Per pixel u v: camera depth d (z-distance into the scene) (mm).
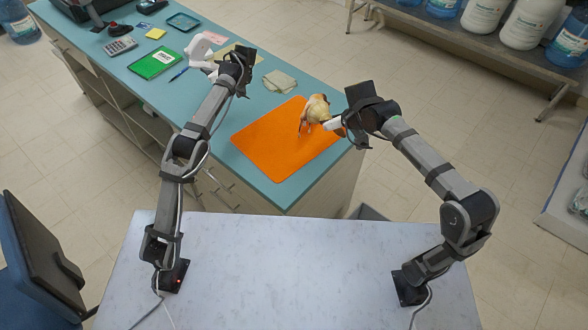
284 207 1099
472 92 2772
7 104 2694
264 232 1025
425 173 651
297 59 3043
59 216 2084
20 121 2579
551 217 1937
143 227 1035
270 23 3404
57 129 2528
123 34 1705
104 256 1929
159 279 862
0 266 1893
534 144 2432
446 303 899
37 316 1300
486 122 2565
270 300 905
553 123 2559
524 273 1866
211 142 1268
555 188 2034
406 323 870
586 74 2499
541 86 2756
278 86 1433
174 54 1578
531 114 2617
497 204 590
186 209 2113
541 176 2262
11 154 2383
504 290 1811
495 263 1901
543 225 2006
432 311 887
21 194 2181
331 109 1374
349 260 972
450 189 607
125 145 2432
